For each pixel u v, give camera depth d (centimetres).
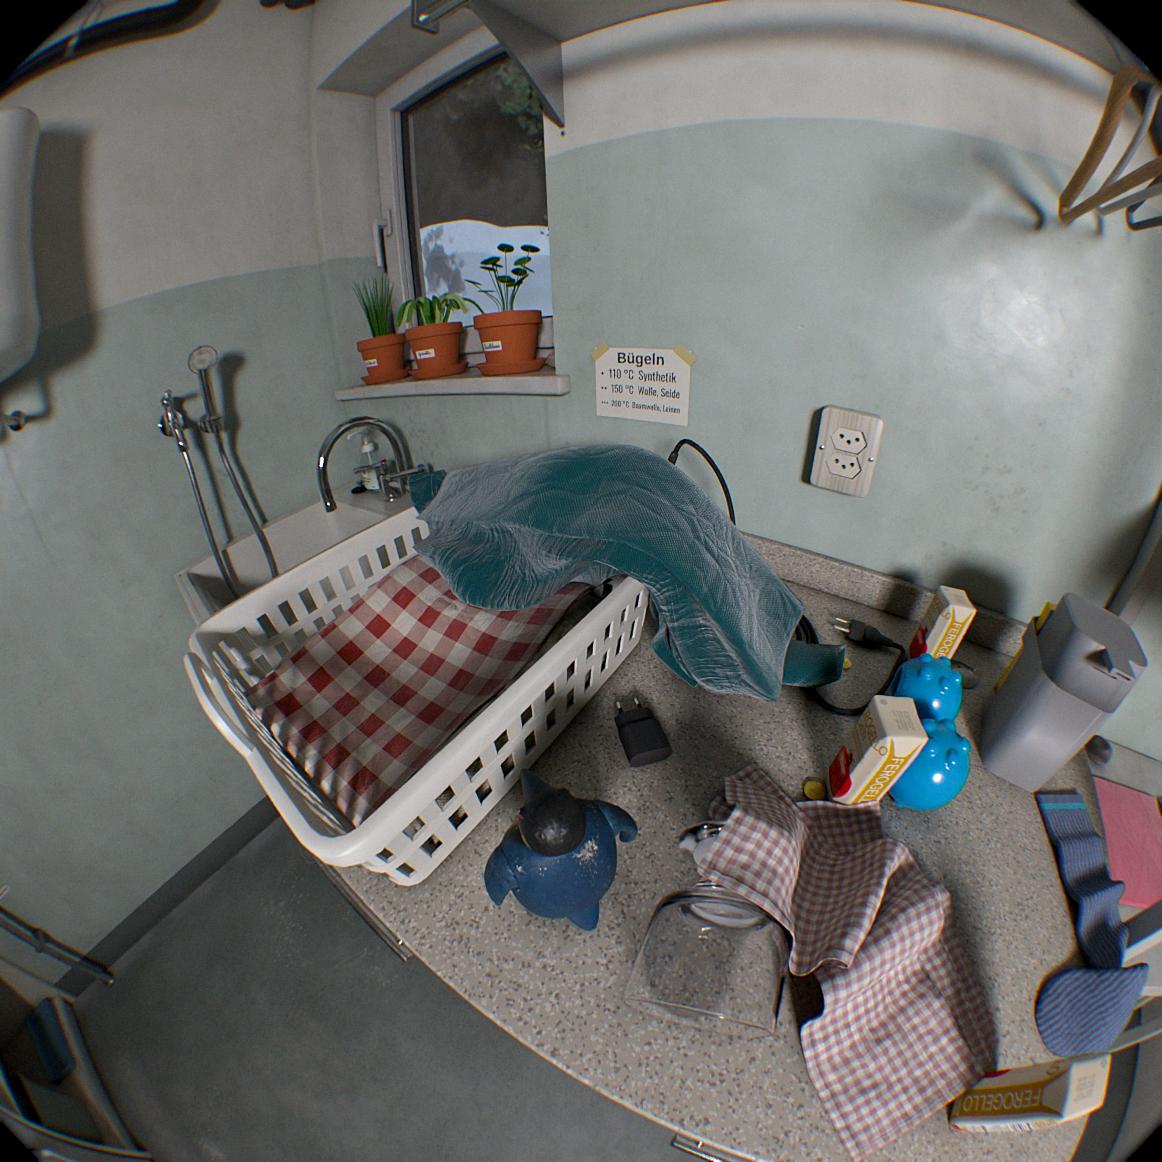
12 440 33.3
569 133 37.8
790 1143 10.4
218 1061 46.3
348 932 85.8
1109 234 11.9
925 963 17.3
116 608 62.9
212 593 79.9
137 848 70.0
